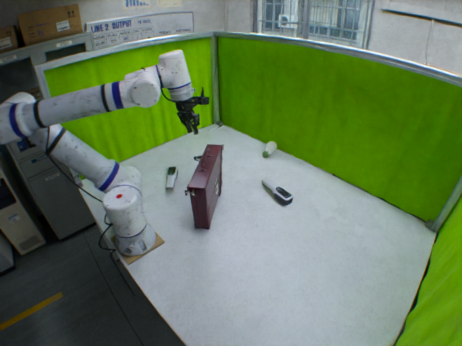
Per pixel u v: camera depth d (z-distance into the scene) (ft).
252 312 2.883
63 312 5.182
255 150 6.094
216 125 7.277
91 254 6.805
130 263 3.424
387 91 3.699
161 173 5.323
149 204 4.517
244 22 8.561
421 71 3.023
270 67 5.250
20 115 2.170
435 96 3.136
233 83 6.314
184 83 3.070
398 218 4.131
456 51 4.218
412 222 4.025
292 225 4.102
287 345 2.515
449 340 1.314
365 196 4.666
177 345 4.850
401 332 4.781
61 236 6.974
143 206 4.470
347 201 4.560
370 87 3.880
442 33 4.279
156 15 7.346
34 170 5.646
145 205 4.493
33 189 5.804
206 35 5.665
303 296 3.042
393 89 3.614
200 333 2.648
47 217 6.405
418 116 3.478
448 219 3.475
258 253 3.649
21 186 6.655
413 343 1.924
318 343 2.507
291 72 4.930
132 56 4.819
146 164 5.616
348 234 3.893
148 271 3.350
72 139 3.069
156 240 3.790
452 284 1.871
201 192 3.533
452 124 3.089
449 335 1.362
